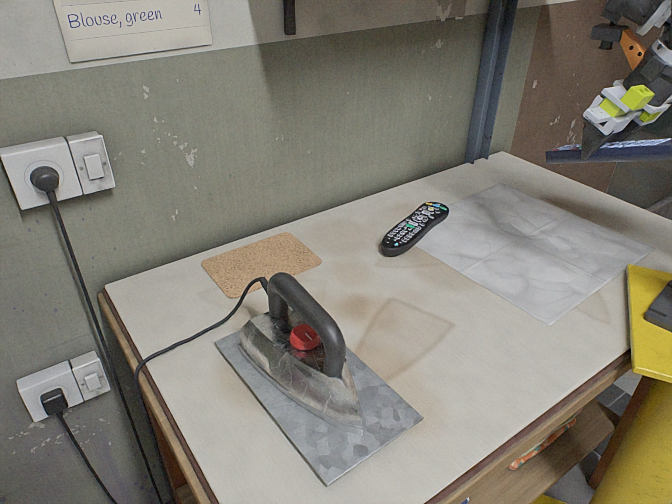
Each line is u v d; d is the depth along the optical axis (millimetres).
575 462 1209
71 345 907
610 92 627
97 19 692
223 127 880
